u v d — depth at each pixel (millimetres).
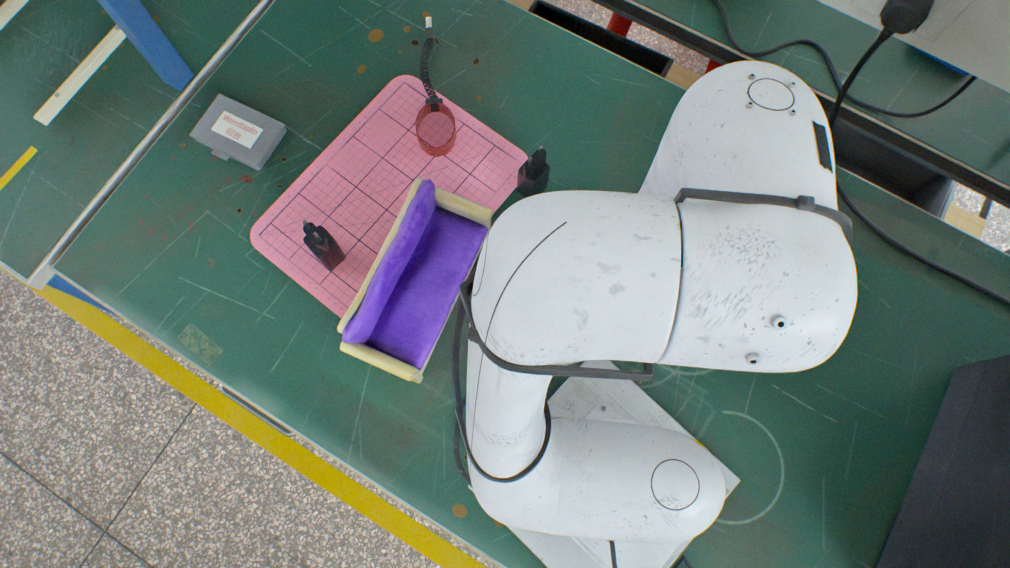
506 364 305
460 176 806
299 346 746
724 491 433
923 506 646
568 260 277
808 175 291
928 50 619
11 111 841
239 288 767
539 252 280
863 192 800
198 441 1475
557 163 813
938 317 752
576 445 430
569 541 671
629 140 822
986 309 754
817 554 677
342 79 851
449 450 711
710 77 333
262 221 789
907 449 708
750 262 274
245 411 1494
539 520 424
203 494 1441
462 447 712
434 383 733
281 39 870
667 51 1776
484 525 688
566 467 421
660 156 367
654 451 429
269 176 810
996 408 620
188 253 781
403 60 859
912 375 732
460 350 744
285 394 730
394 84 845
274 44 868
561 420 452
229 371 738
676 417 720
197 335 751
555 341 291
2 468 1458
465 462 708
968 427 646
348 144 820
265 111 838
